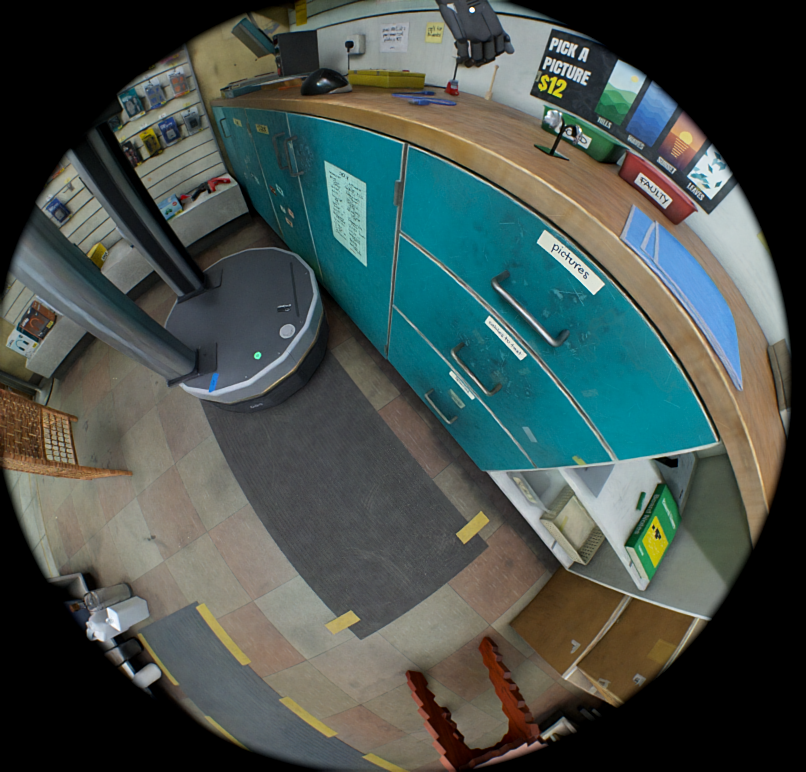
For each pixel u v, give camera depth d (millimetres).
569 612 456
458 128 185
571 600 492
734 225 143
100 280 256
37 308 464
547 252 192
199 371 603
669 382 143
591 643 305
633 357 170
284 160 483
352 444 815
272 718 349
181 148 707
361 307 724
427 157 217
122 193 289
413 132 200
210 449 769
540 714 362
